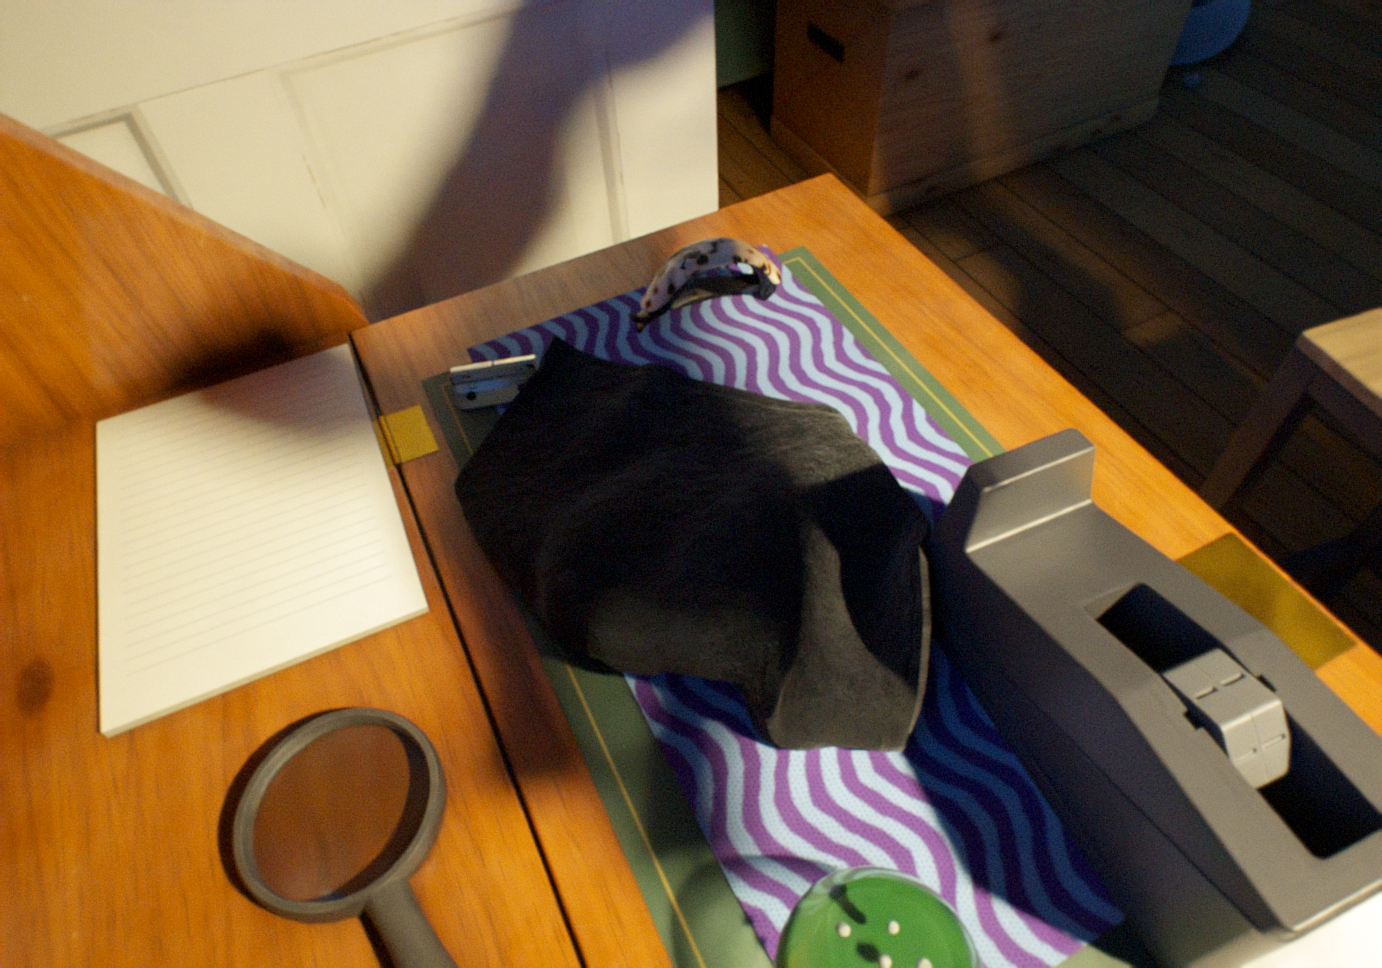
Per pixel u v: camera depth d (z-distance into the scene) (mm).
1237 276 1680
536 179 809
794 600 397
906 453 479
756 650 367
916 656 368
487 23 703
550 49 736
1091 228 1797
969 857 345
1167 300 1646
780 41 1882
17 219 442
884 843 350
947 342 536
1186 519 445
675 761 375
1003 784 363
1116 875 324
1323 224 1769
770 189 1942
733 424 492
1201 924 285
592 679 403
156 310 505
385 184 743
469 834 361
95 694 410
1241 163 1919
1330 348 719
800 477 442
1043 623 329
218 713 401
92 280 478
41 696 411
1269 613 408
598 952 331
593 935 335
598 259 605
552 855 354
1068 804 340
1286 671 301
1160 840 291
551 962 330
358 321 569
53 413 519
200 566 448
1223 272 1689
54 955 340
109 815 374
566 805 367
